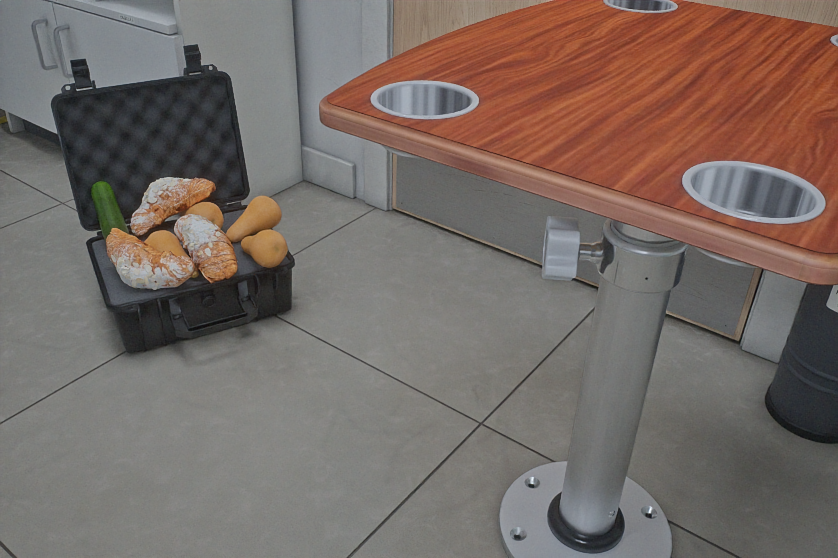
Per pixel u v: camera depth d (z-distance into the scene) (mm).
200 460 1148
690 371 1347
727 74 691
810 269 425
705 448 1190
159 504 1077
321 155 1871
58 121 1398
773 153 541
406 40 1579
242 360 1347
